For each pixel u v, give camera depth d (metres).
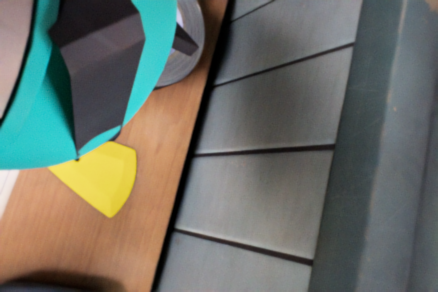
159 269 0.530
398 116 0.321
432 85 0.348
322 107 0.385
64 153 0.108
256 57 0.503
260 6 0.540
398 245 0.312
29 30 0.061
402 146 0.322
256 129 0.457
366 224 0.297
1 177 0.398
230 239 0.434
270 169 0.416
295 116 0.411
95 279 0.440
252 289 0.382
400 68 0.325
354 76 0.352
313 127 0.386
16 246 0.402
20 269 0.402
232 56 0.553
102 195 0.445
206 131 0.546
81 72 0.067
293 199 0.377
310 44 0.427
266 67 0.481
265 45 0.496
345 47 0.388
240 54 0.537
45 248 0.416
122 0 0.067
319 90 0.395
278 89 0.448
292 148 0.402
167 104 0.496
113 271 0.451
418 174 0.331
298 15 0.461
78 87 0.072
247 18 0.553
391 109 0.317
